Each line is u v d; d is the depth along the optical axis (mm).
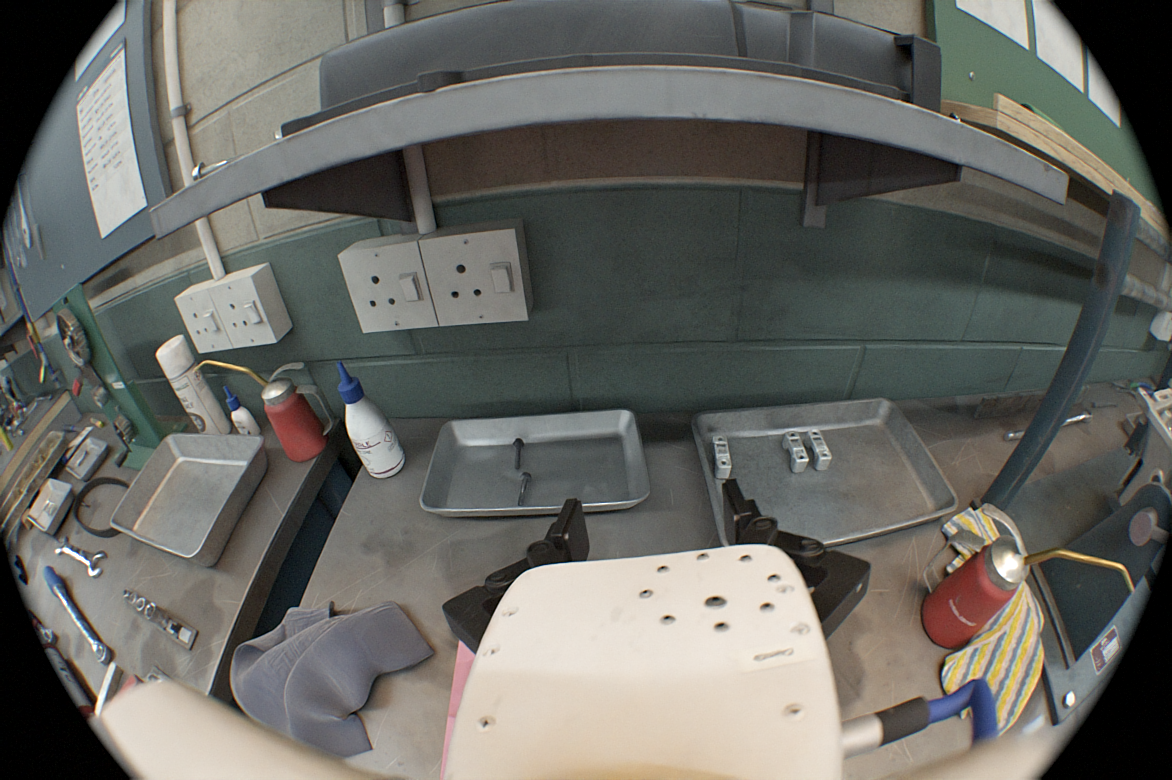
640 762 57
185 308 441
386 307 445
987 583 213
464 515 432
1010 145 128
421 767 229
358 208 313
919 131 140
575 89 150
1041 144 192
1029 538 294
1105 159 209
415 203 395
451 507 450
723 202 406
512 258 410
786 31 159
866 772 184
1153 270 281
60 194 279
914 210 382
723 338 508
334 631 281
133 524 389
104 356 407
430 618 350
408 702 278
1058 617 195
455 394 575
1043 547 275
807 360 520
